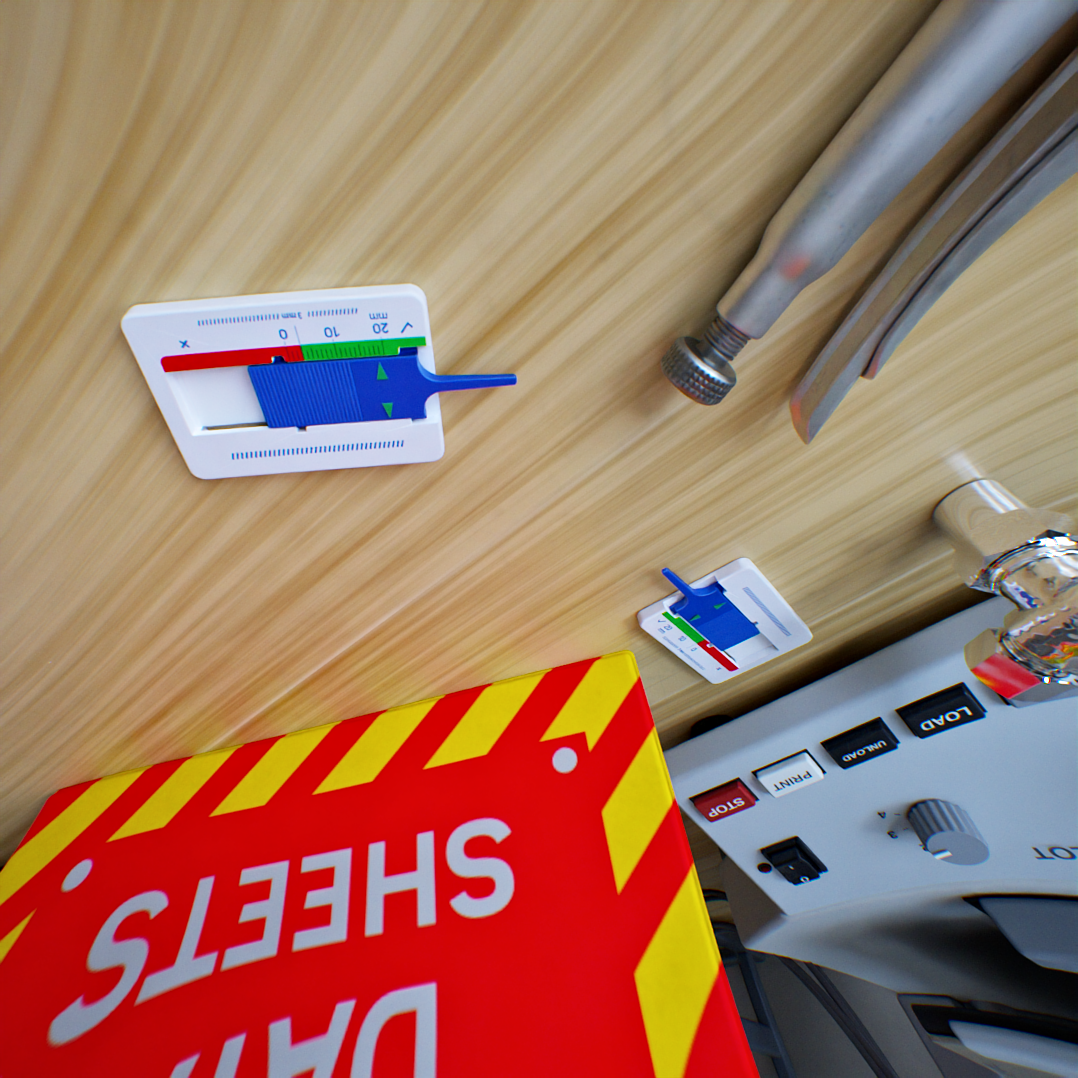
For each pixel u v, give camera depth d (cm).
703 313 14.0
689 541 19.5
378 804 22.0
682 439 16.5
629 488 17.6
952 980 41.5
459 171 11.4
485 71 10.3
